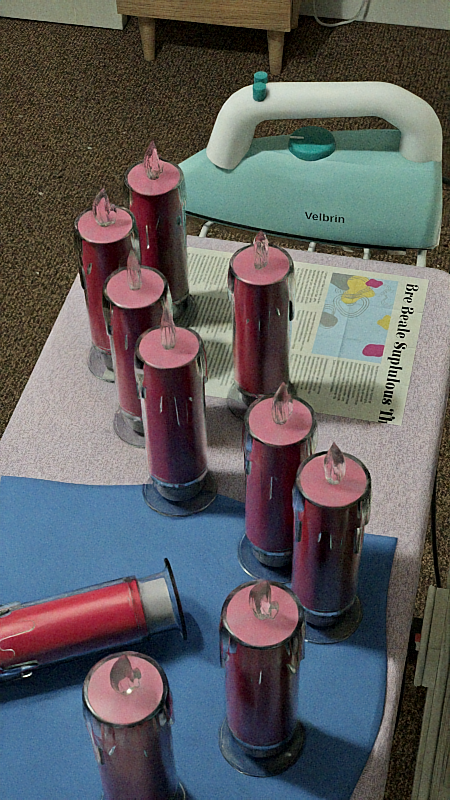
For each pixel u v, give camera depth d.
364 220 1.125
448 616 1.287
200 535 0.918
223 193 1.150
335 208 1.123
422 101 1.089
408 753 1.730
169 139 2.672
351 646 0.853
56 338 1.057
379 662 0.844
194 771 0.796
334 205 1.122
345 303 1.077
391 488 0.943
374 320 1.062
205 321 1.066
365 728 0.813
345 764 0.796
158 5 2.702
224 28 2.954
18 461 0.969
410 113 1.082
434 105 2.731
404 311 1.069
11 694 0.835
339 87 1.081
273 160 1.125
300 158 1.119
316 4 2.953
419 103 1.085
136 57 2.881
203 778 0.793
